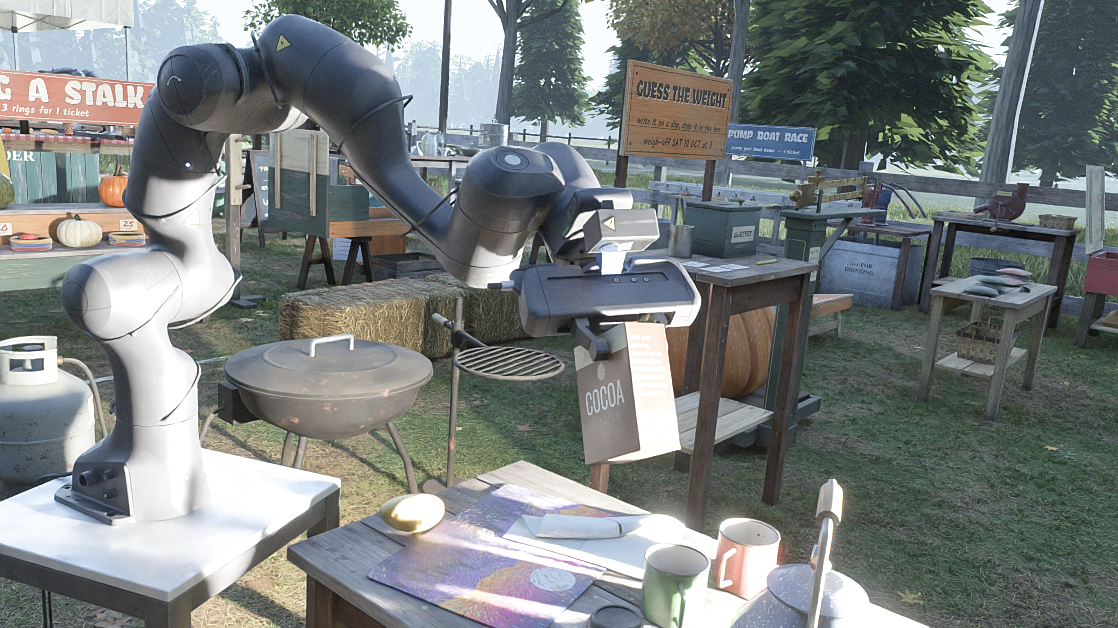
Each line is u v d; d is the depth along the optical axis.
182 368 1.208
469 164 0.952
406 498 1.297
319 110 0.995
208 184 1.144
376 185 1.036
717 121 2.802
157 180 1.102
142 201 1.113
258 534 1.203
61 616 1.946
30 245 3.963
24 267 3.913
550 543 1.298
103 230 4.414
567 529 1.313
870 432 3.672
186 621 1.081
